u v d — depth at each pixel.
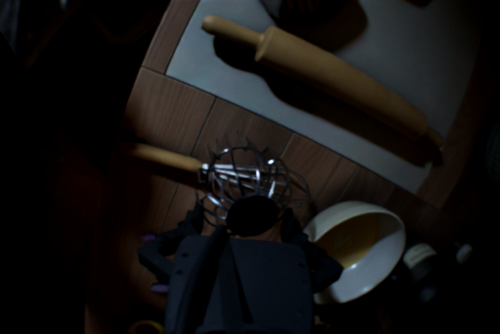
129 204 0.418
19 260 1.477
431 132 0.386
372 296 0.592
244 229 0.257
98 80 1.164
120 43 0.983
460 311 2.832
